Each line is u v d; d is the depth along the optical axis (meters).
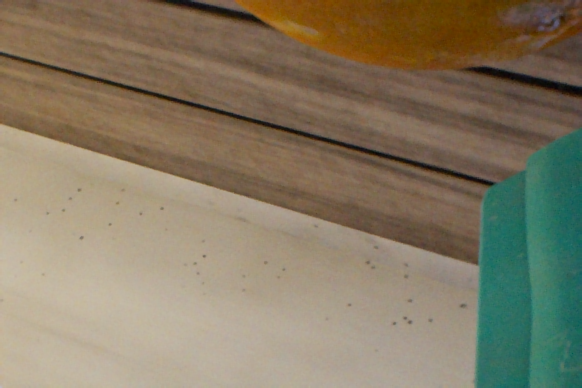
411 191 0.416
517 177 0.084
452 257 0.440
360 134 0.402
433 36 0.246
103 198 0.539
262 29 0.378
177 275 0.509
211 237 0.513
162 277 0.511
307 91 0.395
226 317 0.494
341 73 0.378
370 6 0.240
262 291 0.495
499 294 0.073
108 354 0.501
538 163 0.082
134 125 0.472
